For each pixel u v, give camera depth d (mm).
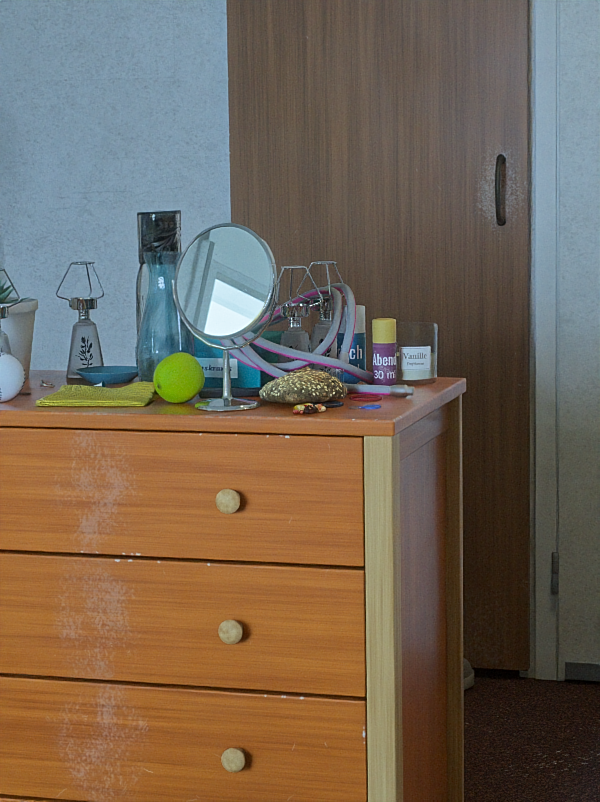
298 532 2546
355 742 2563
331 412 2555
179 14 4232
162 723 2638
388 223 4120
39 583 2663
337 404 2605
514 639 4162
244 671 2594
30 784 2707
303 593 2556
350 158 4125
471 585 4174
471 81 4031
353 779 2570
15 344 2940
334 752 2573
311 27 4112
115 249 4346
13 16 4341
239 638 2558
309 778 2588
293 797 2598
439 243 4095
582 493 4092
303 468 2533
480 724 3872
